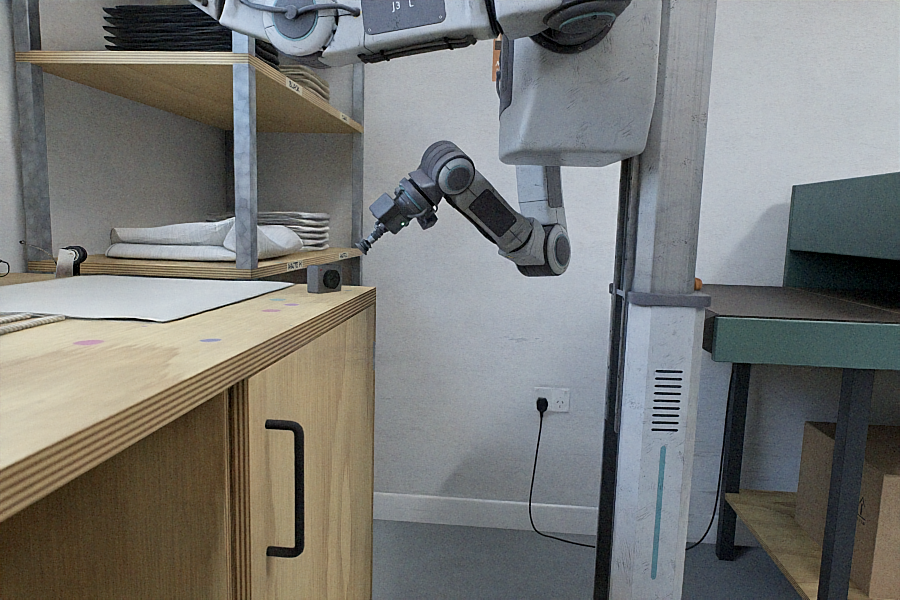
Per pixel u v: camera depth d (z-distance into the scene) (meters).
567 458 2.022
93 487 0.561
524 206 1.149
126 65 1.113
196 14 1.195
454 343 2.008
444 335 2.008
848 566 1.260
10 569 0.580
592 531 2.031
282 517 0.644
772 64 1.815
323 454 0.784
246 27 0.755
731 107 1.840
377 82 1.926
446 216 1.959
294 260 1.354
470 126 1.917
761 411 1.945
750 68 1.822
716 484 1.988
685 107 0.858
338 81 1.937
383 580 1.742
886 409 1.909
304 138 1.969
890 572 1.344
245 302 0.825
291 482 0.668
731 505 1.818
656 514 0.921
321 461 0.776
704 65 0.852
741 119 1.842
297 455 0.587
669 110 0.859
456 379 2.023
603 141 0.813
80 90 1.312
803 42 1.800
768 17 1.800
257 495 0.575
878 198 1.388
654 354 0.889
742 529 1.984
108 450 0.354
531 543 1.967
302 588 0.721
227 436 0.550
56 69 1.162
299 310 0.769
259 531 0.584
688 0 0.840
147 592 0.569
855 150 1.824
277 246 1.310
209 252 1.216
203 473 0.549
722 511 1.889
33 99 1.127
